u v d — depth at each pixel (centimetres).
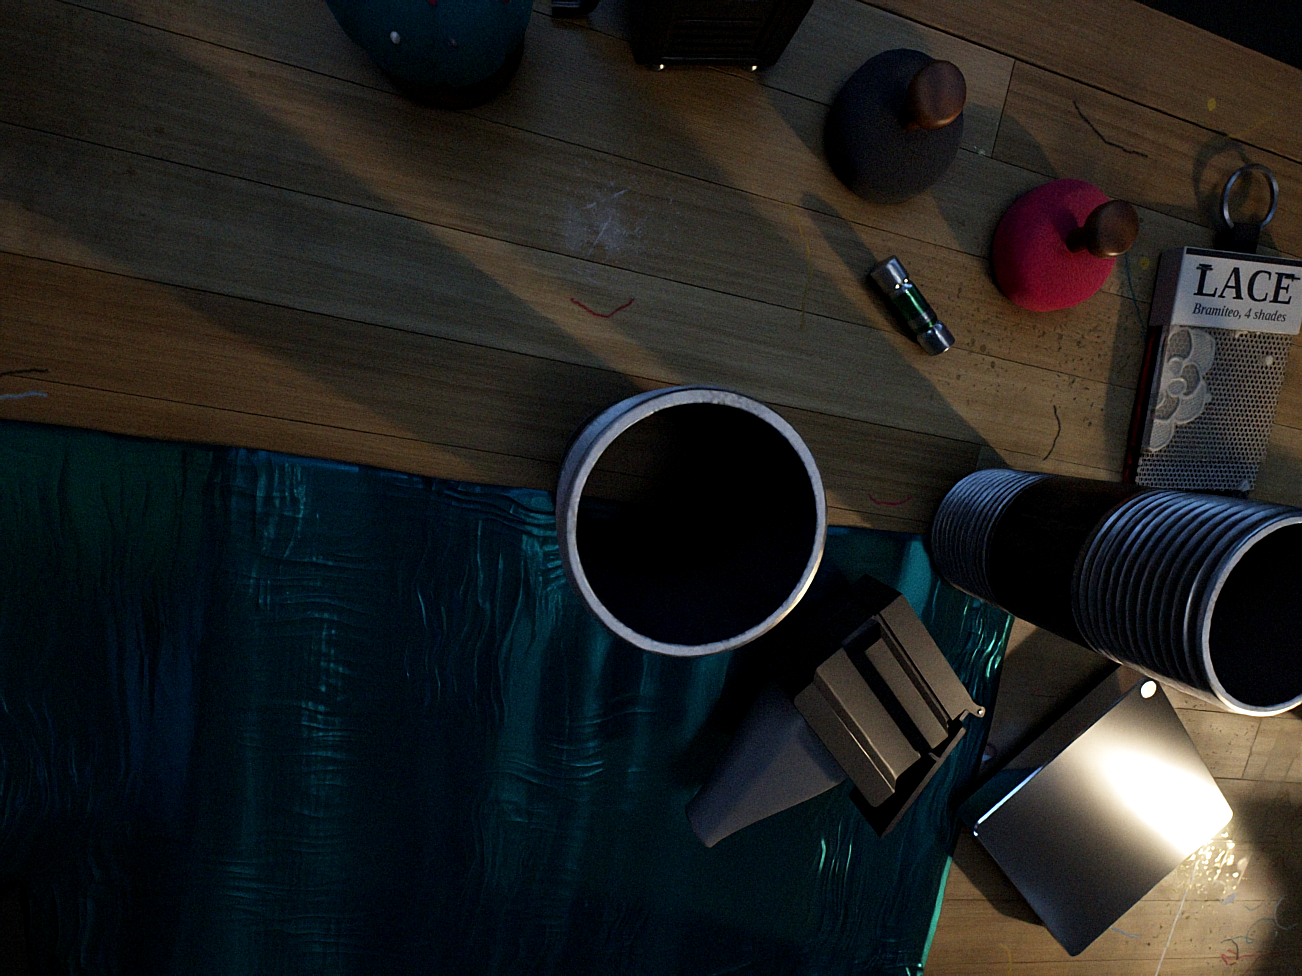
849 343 24.4
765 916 28.2
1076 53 24.2
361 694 22.8
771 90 22.1
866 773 22.5
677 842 26.6
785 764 22.5
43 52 17.9
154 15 18.3
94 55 18.2
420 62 16.9
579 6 20.0
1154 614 16.5
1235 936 35.0
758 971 28.6
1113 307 26.5
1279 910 35.4
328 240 20.2
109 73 18.3
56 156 18.4
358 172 20.0
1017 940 31.7
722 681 25.7
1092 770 28.2
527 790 24.8
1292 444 29.7
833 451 25.0
